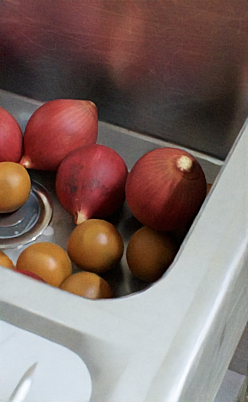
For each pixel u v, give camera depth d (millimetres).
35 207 777
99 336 460
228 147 790
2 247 747
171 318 466
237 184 527
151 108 801
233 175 532
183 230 755
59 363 457
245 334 1057
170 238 696
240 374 1147
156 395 434
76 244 694
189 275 484
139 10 719
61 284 685
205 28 701
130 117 824
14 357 460
